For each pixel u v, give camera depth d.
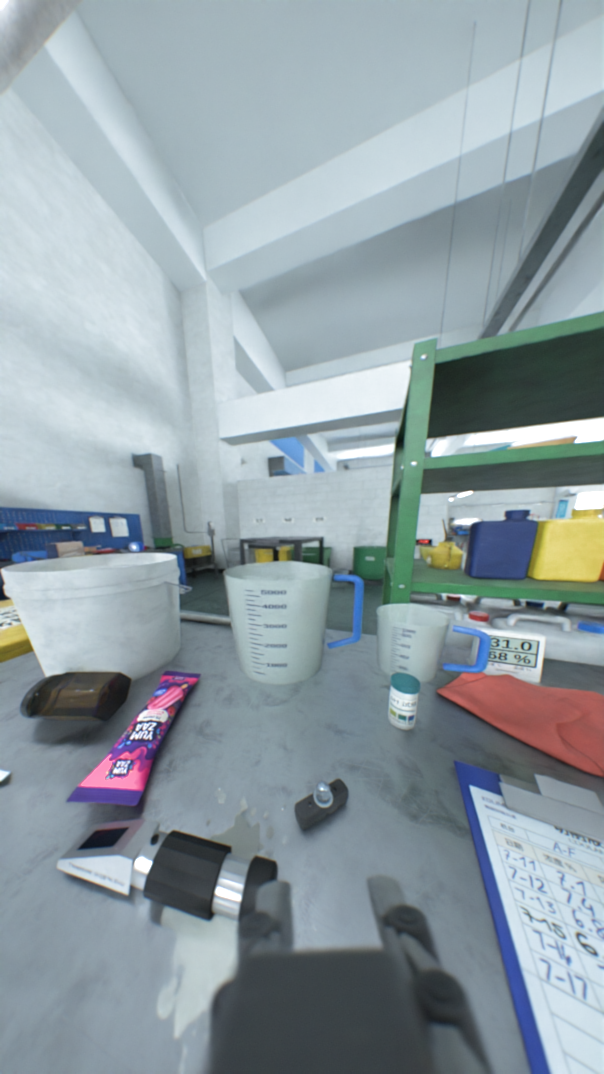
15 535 2.255
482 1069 0.054
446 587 0.517
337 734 0.296
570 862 0.179
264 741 0.288
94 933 0.152
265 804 0.222
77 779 0.247
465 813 0.213
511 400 0.576
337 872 0.178
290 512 4.645
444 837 0.197
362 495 4.138
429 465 0.478
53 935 0.152
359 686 0.384
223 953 0.145
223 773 0.251
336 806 0.214
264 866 0.164
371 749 0.275
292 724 0.312
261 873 0.160
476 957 0.142
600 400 0.581
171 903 0.155
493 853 0.185
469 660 0.439
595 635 0.535
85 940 0.150
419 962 0.072
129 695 0.371
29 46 0.516
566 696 0.353
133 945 0.148
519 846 0.189
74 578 0.329
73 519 2.680
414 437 0.474
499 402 0.584
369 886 0.102
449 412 0.633
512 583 0.510
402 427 0.725
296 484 4.484
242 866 0.166
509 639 0.396
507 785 0.227
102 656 0.371
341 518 4.344
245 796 0.229
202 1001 0.130
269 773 0.250
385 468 3.918
